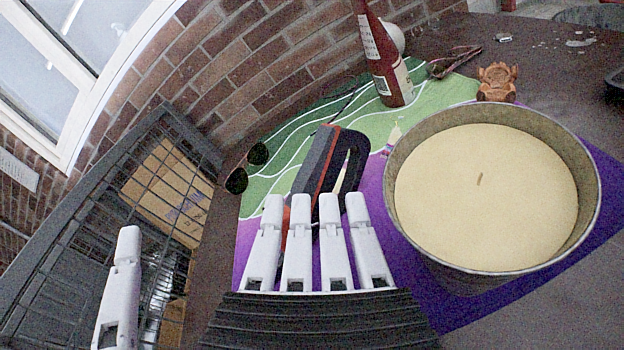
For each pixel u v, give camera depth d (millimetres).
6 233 863
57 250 440
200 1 428
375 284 87
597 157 110
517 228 54
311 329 54
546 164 58
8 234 874
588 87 142
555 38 208
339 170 227
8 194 659
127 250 90
